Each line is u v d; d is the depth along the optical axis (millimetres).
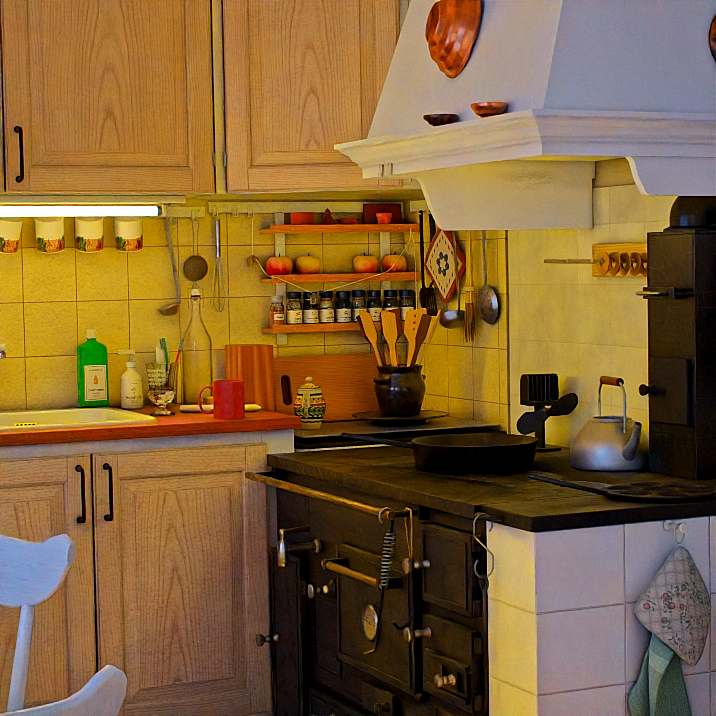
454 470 3900
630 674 3317
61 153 4447
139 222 4766
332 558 4086
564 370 4418
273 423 4392
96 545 4237
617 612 3298
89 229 4707
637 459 3874
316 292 5033
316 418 4633
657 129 3362
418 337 4697
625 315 4152
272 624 4462
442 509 3499
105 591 4248
